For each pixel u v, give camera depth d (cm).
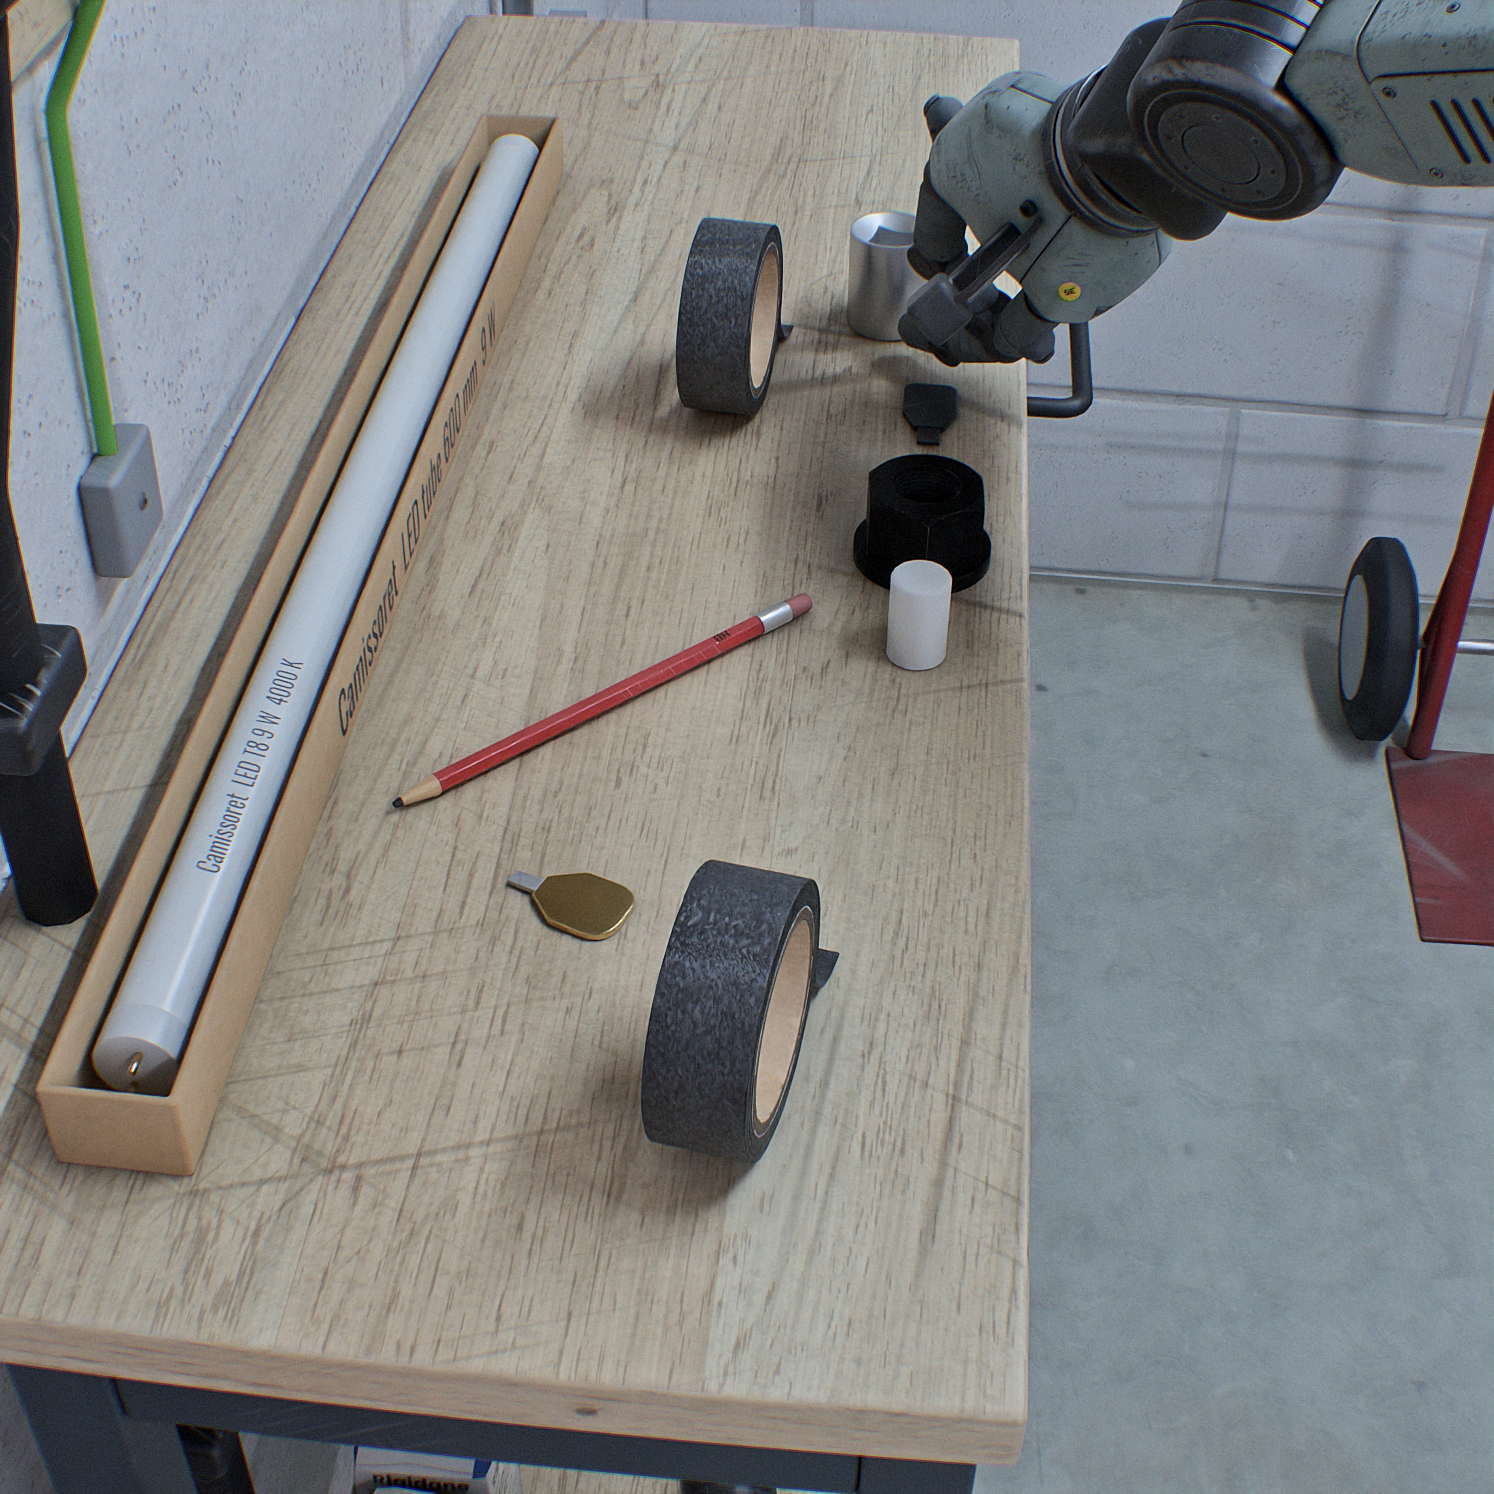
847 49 121.1
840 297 98.1
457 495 85.2
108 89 71.8
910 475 81.4
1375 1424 155.9
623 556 82.1
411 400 85.3
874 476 80.7
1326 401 221.9
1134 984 191.0
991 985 65.2
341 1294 56.2
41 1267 56.6
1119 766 213.8
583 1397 54.7
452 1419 57.2
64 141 66.2
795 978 61.4
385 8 107.7
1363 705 208.7
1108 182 73.5
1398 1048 185.2
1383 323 215.6
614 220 103.9
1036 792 210.7
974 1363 54.9
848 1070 62.6
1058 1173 174.6
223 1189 58.8
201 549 82.3
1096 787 211.4
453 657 77.3
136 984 60.7
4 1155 59.5
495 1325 55.6
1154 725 218.8
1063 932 196.0
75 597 73.2
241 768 67.9
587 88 116.3
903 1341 55.4
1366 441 224.2
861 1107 61.5
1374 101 62.2
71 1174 59.0
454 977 65.2
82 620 74.1
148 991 60.4
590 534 83.2
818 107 114.6
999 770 72.9
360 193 107.5
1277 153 65.9
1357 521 230.4
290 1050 62.8
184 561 81.7
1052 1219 171.0
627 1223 58.2
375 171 109.7
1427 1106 180.0
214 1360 55.4
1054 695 222.3
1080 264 79.5
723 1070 55.3
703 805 71.4
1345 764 214.5
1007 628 79.0
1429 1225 170.3
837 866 69.2
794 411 90.4
